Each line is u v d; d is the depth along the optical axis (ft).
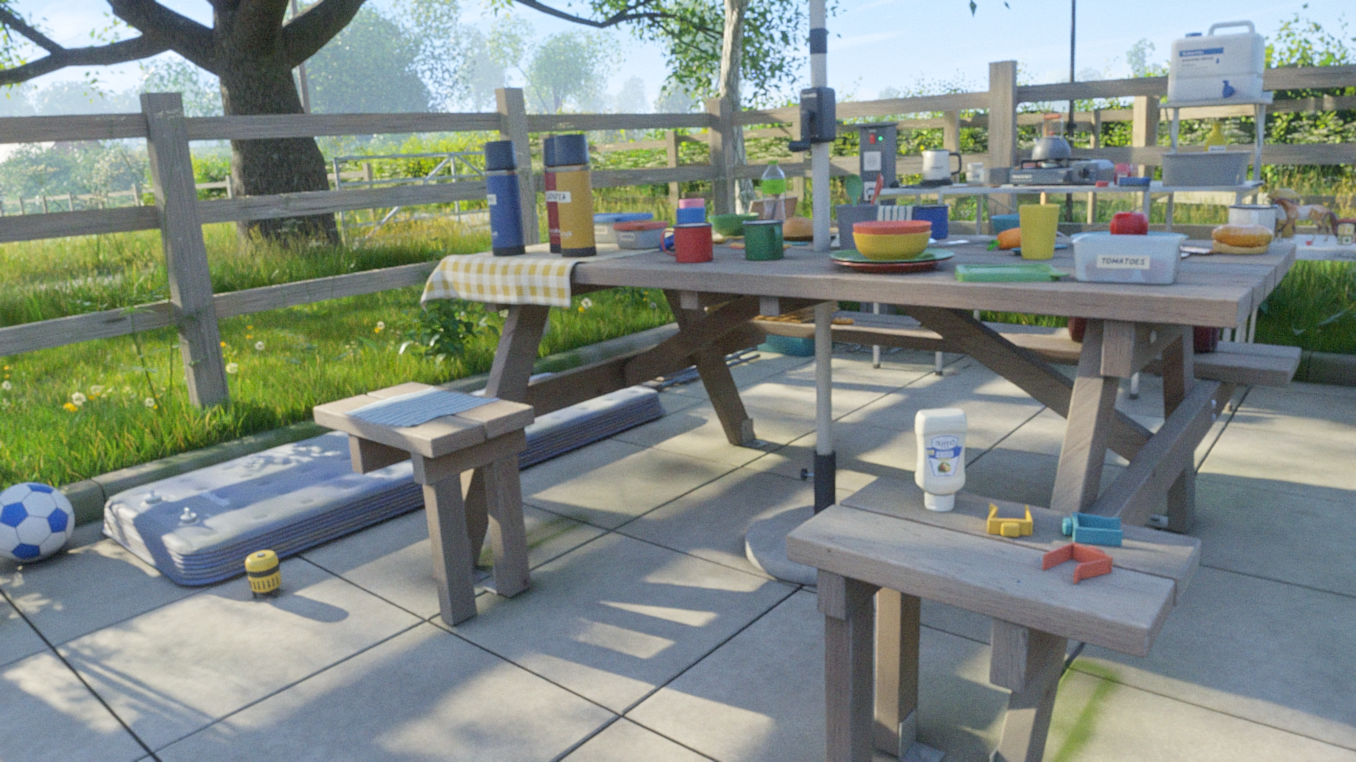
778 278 5.444
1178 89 10.616
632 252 7.193
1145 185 10.464
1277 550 6.776
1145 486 4.875
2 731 5.281
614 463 9.719
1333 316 12.368
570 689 5.564
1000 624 3.511
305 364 13.513
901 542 3.933
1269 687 5.086
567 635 6.193
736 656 5.817
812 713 5.165
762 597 6.583
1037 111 43.461
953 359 13.619
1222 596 6.158
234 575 7.315
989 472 8.831
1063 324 13.929
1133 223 5.915
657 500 8.590
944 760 4.684
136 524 7.807
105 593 7.134
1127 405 10.779
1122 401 10.956
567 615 6.472
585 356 13.919
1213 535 7.117
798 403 11.669
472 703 5.438
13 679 5.870
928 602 6.364
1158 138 38.897
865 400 11.642
